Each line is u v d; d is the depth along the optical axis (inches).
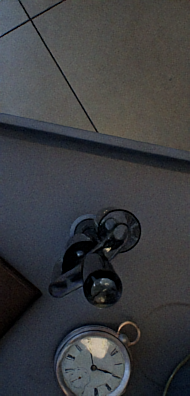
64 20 44.34
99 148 10.67
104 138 9.93
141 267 10.88
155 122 45.03
